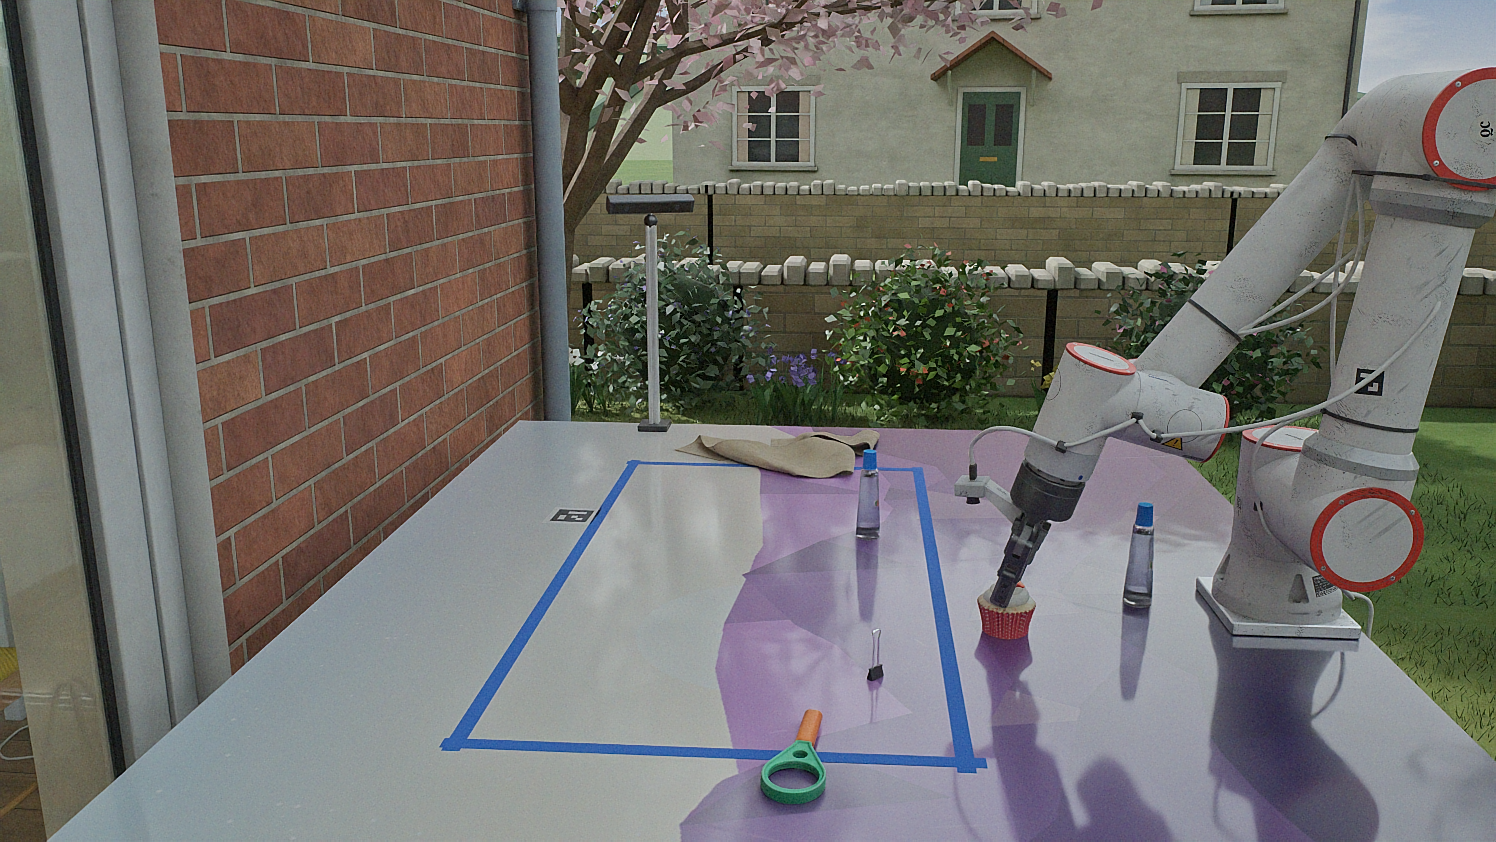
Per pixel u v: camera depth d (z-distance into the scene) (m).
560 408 2.881
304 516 1.708
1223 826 1.009
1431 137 1.122
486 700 1.229
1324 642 1.371
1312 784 1.074
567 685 1.263
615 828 1.005
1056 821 1.016
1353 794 1.058
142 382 1.397
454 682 1.269
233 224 1.497
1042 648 1.355
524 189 2.757
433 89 2.168
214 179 1.451
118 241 1.346
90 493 1.337
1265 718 1.194
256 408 1.565
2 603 2.913
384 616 1.441
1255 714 1.202
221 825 1.008
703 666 1.308
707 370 6.056
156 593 1.446
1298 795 1.056
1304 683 1.270
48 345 1.289
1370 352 1.204
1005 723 1.183
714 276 6.632
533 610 1.459
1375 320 1.199
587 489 1.950
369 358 1.918
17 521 1.498
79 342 1.295
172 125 1.361
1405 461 1.215
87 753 1.573
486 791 1.061
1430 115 1.118
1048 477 1.304
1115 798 1.051
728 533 1.738
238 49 1.498
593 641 1.371
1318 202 1.300
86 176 1.298
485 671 1.295
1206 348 1.341
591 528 1.759
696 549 1.672
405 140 2.044
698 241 6.049
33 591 1.520
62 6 1.253
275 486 1.622
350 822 1.013
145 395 1.404
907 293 5.876
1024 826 1.009
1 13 1.204
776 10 5.037
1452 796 1.055
